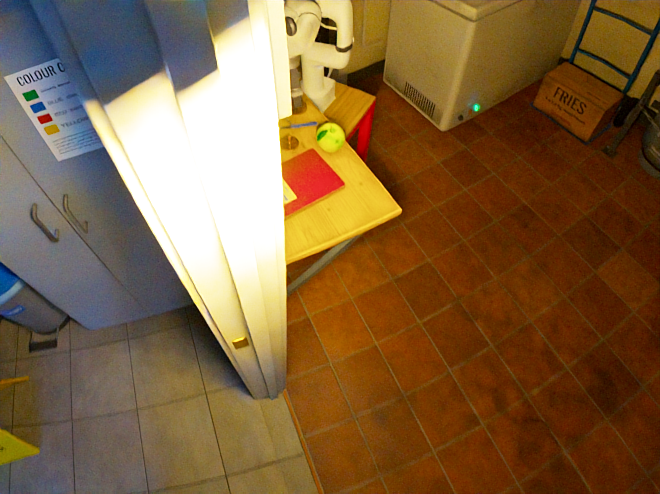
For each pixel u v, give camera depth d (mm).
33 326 1403
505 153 1456
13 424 1158
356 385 984
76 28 190
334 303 1262
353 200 786
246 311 417
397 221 1441
